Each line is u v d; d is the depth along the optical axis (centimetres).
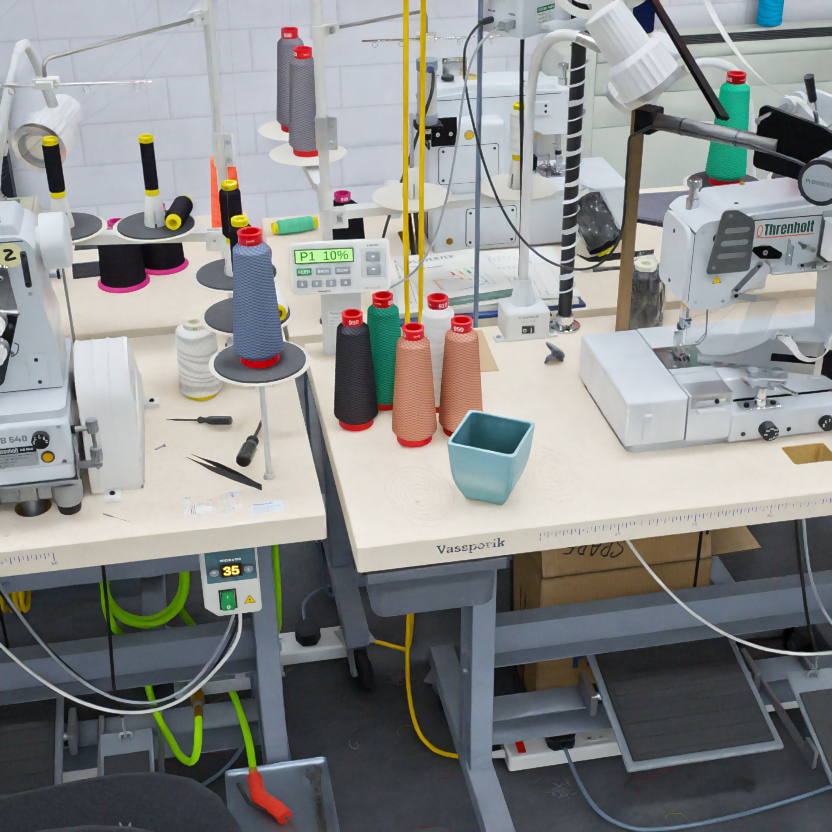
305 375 236.0
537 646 207.2
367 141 348.5
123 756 196.1
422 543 154.2
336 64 336.9
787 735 231.1
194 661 205.5
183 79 331.3
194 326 178.8
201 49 328.4
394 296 209.4
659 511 158.8
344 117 344.2
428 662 249.1
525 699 215.5
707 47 332.5
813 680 208.5
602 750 225.4
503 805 199.1
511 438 162.0
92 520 158.2
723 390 168.0
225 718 212.3
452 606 162.2
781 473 165.9
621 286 184.1
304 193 352.4
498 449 163.4
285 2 326.6
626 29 161.7
